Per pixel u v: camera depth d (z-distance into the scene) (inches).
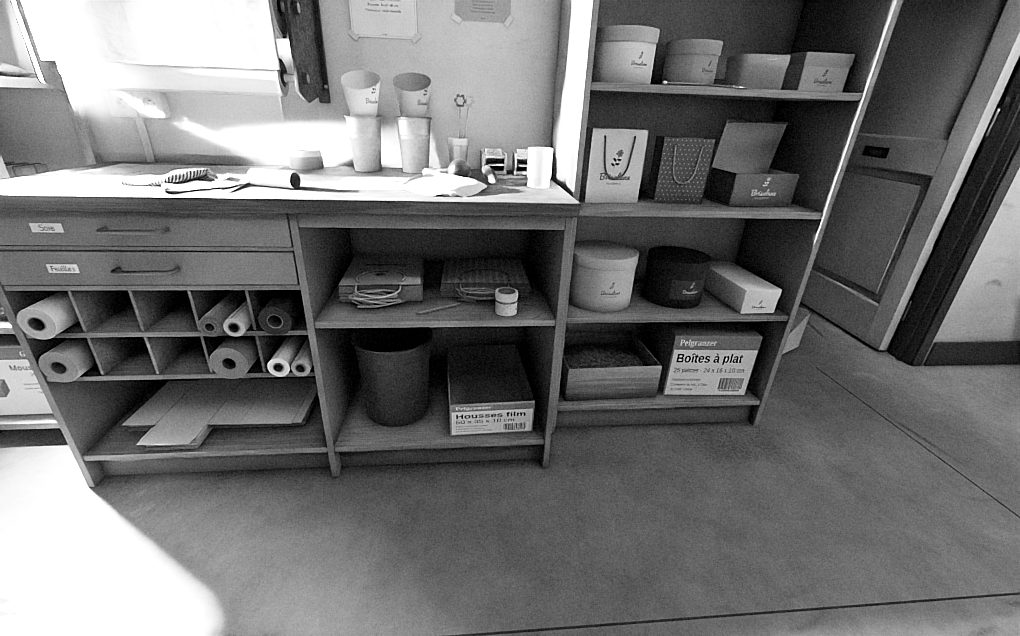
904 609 46.61
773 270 67.68
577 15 51.42
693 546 52.49
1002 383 87.27
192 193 44.40
